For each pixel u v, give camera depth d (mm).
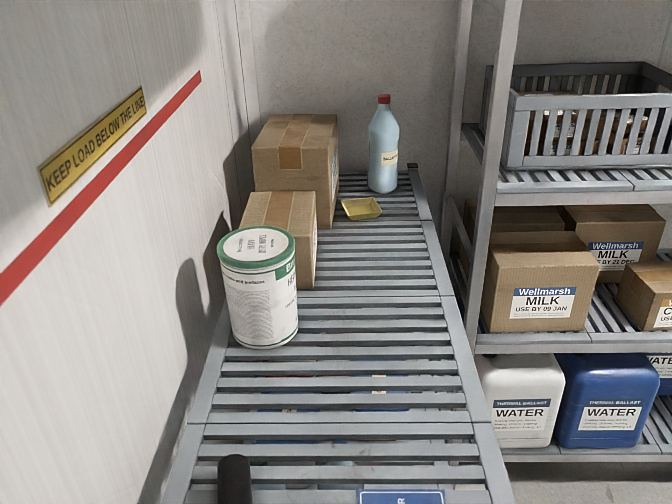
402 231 1266
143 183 767
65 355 551
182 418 928
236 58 1425
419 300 1036
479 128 1503
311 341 945
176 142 917
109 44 663
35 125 503
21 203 480
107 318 647
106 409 641
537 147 1209
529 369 1479
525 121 1177
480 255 1256
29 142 494
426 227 1279
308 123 1326
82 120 593
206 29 1124
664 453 1585
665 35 1460
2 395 450
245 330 911
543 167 1230
